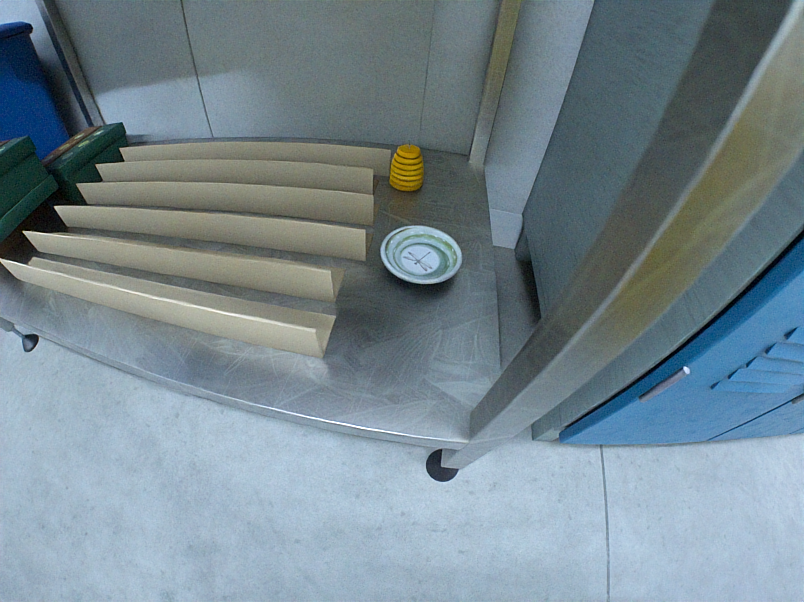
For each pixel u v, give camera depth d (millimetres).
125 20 380
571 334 124
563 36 388
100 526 306
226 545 338
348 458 441
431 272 371
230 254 376
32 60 344
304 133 599
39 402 398
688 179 63
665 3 188
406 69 480
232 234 377
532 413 191
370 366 302
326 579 330
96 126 503
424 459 449
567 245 438
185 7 381
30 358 447
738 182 56
